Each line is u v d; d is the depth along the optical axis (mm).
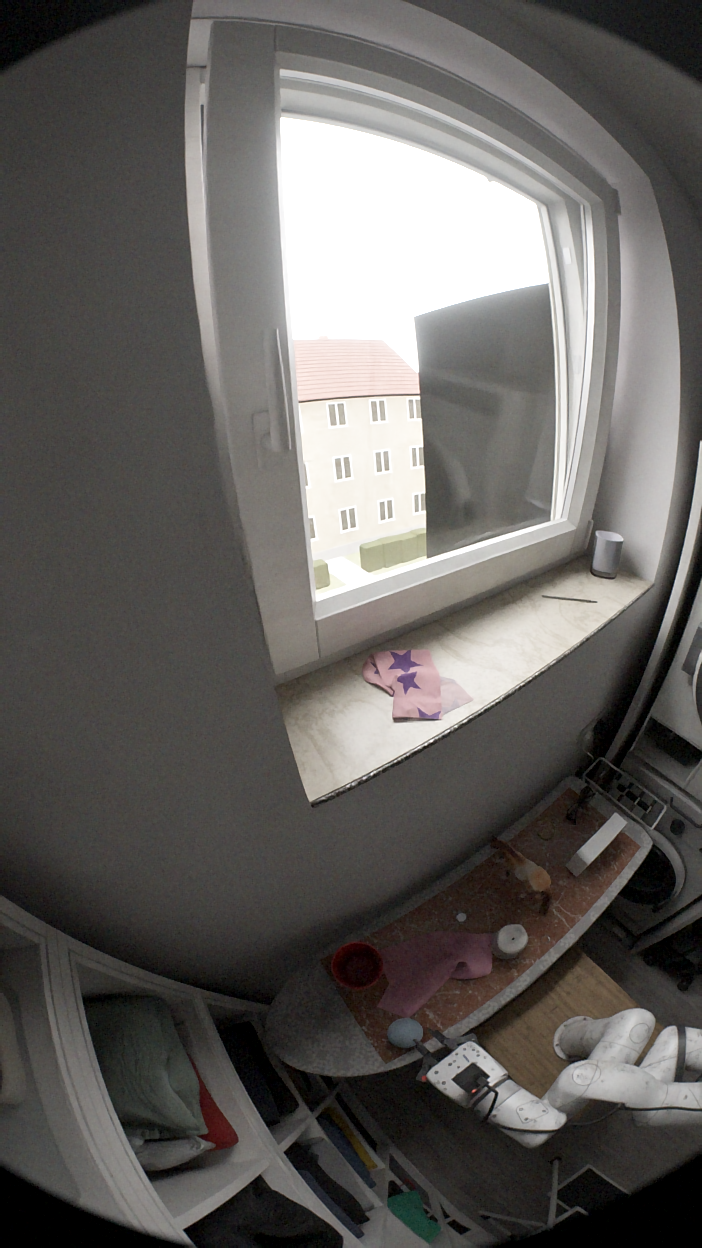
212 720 312
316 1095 502
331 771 465
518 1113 153
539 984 549
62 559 203
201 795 341
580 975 532
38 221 90
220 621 279
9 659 204
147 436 201
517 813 943
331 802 447
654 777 854
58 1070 87
